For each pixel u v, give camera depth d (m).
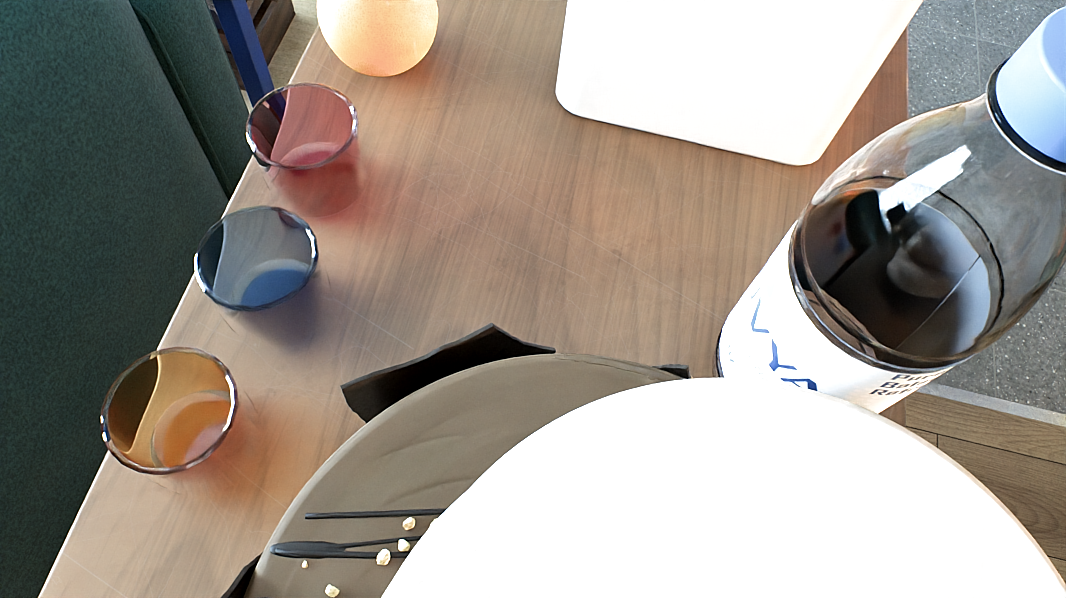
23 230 0.698
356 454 0.277
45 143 0.694
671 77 0.458
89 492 0.386
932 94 1.596
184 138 0.941
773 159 0.500
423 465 0.276
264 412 0.410
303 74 0.514
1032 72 0.202
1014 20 1.715
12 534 0.777
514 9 0.553
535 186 0.486
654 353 0.440
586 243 0.469
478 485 0.203
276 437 0.405
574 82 0.483
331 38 0.478
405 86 0.515
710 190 0.493
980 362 1.323
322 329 0.433
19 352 0.732
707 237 0.477
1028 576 0.180
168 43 0.860
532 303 0.449
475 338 0.298
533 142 0.501
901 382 0.304
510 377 0.291
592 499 0.197
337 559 0.261
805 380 0.332
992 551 0.182
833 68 0.423
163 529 0.380
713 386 0.202
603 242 0.470
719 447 0.197
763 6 0.399
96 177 0.780
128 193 0.843
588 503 0.197
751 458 0.196
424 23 0.477
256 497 0.390
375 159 0.487
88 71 0.728
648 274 0.462
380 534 0.265
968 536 0.184
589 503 0.197
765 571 0.187
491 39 0.539
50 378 0.786
